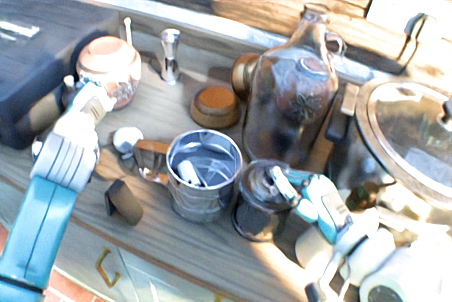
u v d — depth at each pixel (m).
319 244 0.396
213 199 0.431
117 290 0.886
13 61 0.504
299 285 0.427
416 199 0.360
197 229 0.470
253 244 0.463
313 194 0.318
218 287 0.419
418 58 0.595
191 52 0.763
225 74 0.718
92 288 1.072
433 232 0.376
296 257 0.454
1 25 0.580
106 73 0.521
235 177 0.430
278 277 0.433
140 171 0.488
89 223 0.459
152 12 0.780
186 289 0.559
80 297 1.190
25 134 0.515
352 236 0.297
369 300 0.274
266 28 0.695
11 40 0.545
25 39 0.549
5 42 0.541
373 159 0.392
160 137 0.579
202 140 0.485
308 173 0.339
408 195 0.365
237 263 0.442
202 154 0.509
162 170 0.533
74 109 0.399
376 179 0.395
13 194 0.663
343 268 0.300
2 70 0.486
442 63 0.578
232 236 0.468
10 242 0.278
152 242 0.450
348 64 0.673
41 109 0.533
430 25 0.509
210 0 0.699
